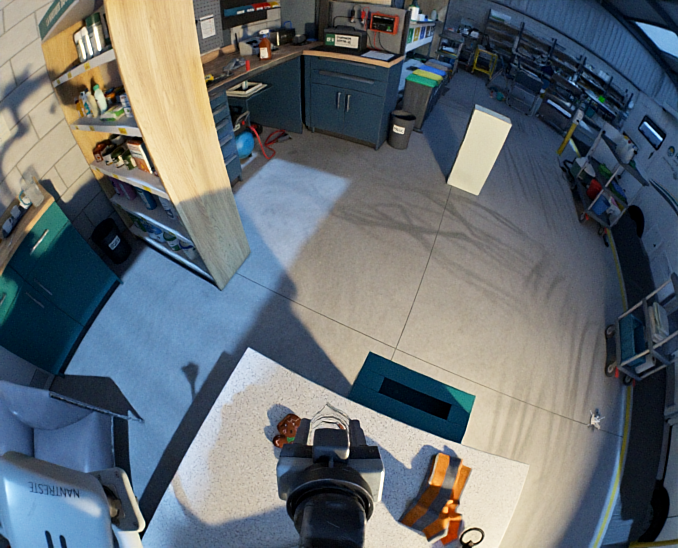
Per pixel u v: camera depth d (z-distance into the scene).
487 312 1.641
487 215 2.111
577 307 1.699
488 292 1.719
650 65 2.487
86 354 1.303
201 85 0.800
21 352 0.798
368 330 1.548
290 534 0.353
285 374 0.511
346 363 1.445
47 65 0.468
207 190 1.149
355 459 0.179
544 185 2.513
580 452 1.127
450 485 0.405
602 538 0.688
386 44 1.854
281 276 1.696
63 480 0.056
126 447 1.069
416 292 1.689
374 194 2.123
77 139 0.954
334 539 0.102
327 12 1.885
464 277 1.769
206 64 1.672
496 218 2.105
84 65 0.463
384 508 0.388
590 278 1.866
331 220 1.952
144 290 1.583
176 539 0.309
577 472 1.056
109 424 0.870
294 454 0.183
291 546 0.339
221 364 1.393
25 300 0.809
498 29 5.369
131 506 0.128
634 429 1.130
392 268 1.770
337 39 1.766
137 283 1.606
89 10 0.382
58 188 1.093
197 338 1.455
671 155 1.515
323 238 1.864
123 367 1.307
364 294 1.663
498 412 1.314
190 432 1.184
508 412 1.312
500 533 0.340
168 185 0.917
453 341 1.533
